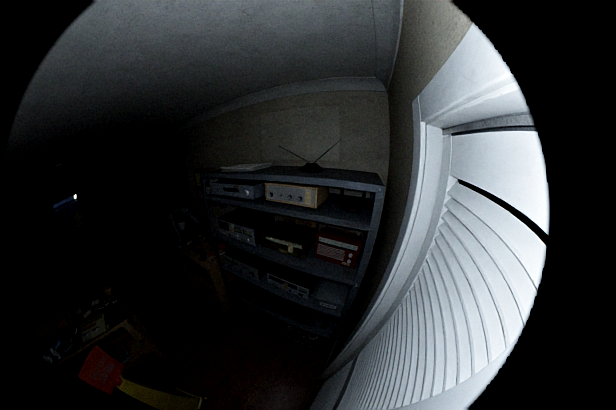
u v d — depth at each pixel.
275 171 0.925
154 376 0.766
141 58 0.296
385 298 0.433
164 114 1.162
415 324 0.213
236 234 1.212
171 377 0.840
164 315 1.642
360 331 0.546
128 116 0.847
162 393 0.388
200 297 2.065
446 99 0.102
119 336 0.862
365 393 0.208
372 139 0.850
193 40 0.325
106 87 0.332
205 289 2.112
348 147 0.958
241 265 1.315
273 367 1.144
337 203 0.899
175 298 1.978
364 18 0.188
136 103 0.696
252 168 1.010
